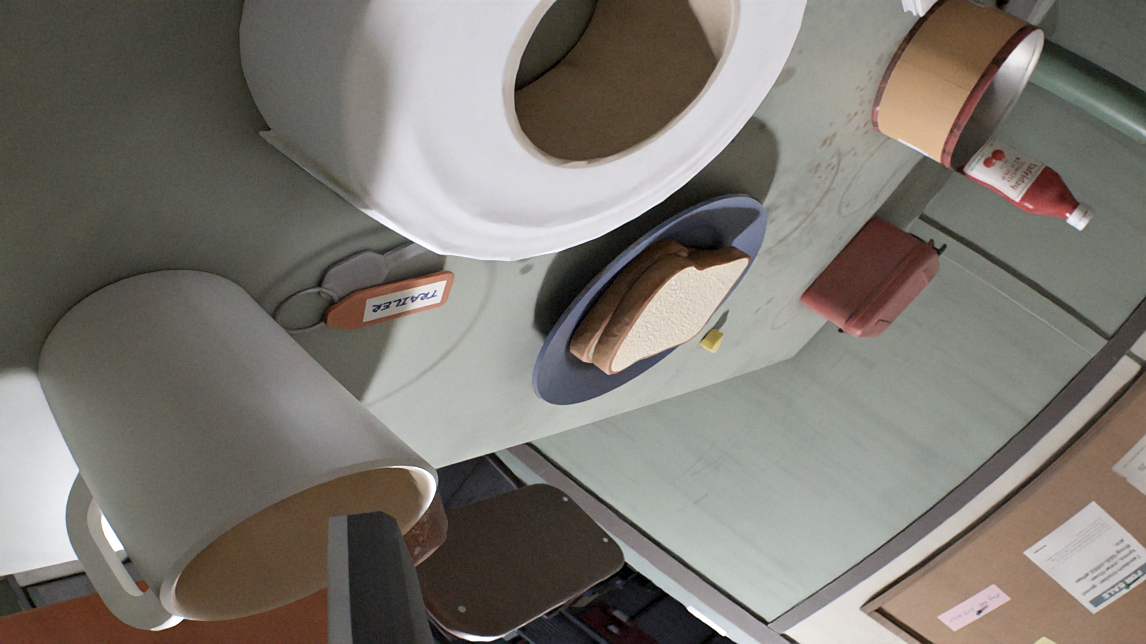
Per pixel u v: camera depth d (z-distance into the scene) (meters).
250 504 0.121
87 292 0.158
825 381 1.027
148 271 0.170
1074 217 0.682
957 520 0.919
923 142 0.439
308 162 0.148
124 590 0.158
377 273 0.237
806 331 0.940
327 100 0.118
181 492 0.122
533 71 0.211
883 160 0.562
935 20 0.369
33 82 0.104
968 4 0.367
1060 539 0.811
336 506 0.195
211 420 0.134
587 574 0.914
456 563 0.785
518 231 0.185
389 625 0.076
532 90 0.209
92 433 0.136
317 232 0.207
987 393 0.887
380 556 0.092
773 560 1.097
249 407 0.140
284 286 0.215
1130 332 0.749
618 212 0.214
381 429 0.160
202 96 0.140
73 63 0.108
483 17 0.116
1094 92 0.598
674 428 1.180
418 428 0.364
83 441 0.138
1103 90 0.588
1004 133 0.822
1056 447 0.828
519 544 0.888
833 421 1.025
